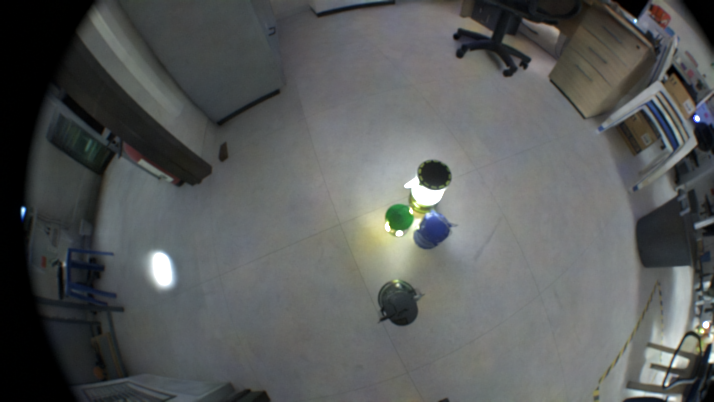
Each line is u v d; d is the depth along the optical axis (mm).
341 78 850
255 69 628
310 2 1153
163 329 459
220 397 338
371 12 1204
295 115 774
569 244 606
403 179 676
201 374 424
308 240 612
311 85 839
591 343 468
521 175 691
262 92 758
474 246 609
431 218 506
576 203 660
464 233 622
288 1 1145
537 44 1173
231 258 586
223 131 768
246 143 735
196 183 662
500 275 580
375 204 649
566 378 432
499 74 904
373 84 830
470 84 850
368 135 732
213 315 516
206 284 550
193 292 535
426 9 1263
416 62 900
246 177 682
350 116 764
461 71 887
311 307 549
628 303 499
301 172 685
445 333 529
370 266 591
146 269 538
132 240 578
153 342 421
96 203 659
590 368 427
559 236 616
